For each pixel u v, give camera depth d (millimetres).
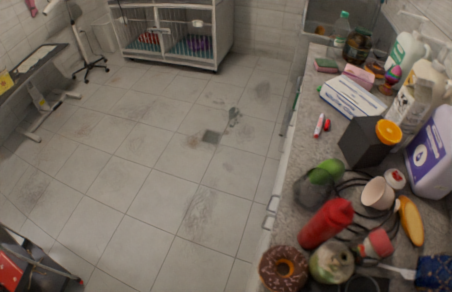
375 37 1467
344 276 357
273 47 2521
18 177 1637
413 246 448
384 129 489
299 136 676
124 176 1646
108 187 1588
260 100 2147
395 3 1116
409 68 731
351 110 690
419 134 542
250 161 1711
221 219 1435
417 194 524
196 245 1333
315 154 633
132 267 1245
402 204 506
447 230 457
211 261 1273
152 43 2561
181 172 1661
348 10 1841
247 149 1782
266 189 1562
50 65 2282
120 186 1593
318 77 871
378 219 503
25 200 1501
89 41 2747
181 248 1322
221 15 1995
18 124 2068
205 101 2151
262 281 416
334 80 751
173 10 2258
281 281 397
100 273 1212
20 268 769
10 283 715
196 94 2221
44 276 1046
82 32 2565
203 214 1458
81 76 2554
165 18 2174
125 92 2286
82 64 2750
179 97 2199
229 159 1726
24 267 776
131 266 1249
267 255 434
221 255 1294
